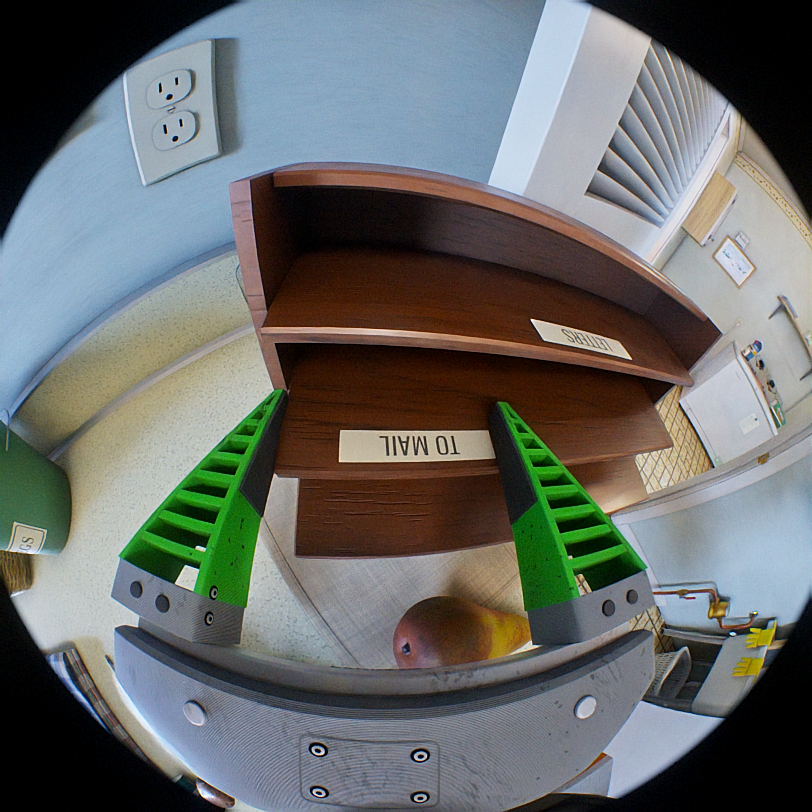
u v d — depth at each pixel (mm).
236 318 240
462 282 102
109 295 126
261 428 79
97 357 139
